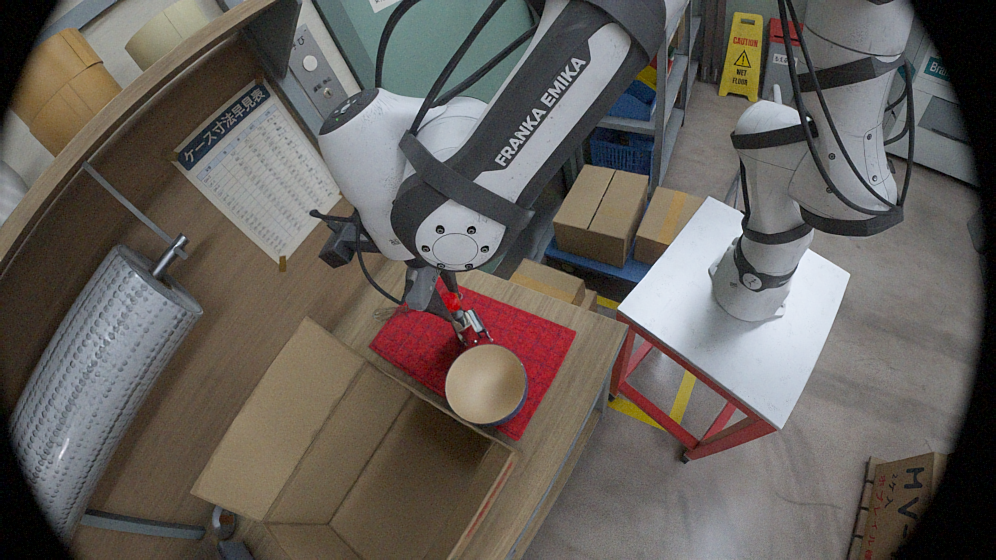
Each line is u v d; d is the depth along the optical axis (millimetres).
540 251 1740
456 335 671
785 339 518
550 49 165
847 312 1047
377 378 528
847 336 999
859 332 983
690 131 1949
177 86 365
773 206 403
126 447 400
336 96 608
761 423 483
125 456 398
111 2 239
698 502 916
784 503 795
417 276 426
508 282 712
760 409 472
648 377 1233
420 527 473
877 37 156
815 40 212
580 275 1595
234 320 560
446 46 839
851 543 607
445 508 484
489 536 445
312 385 448
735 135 405
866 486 664
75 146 180
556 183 1738
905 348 851
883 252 1094
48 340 281
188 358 493
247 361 601
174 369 472
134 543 401
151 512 440
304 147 583
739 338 554
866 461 731
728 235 682
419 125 286
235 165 486
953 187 1041
